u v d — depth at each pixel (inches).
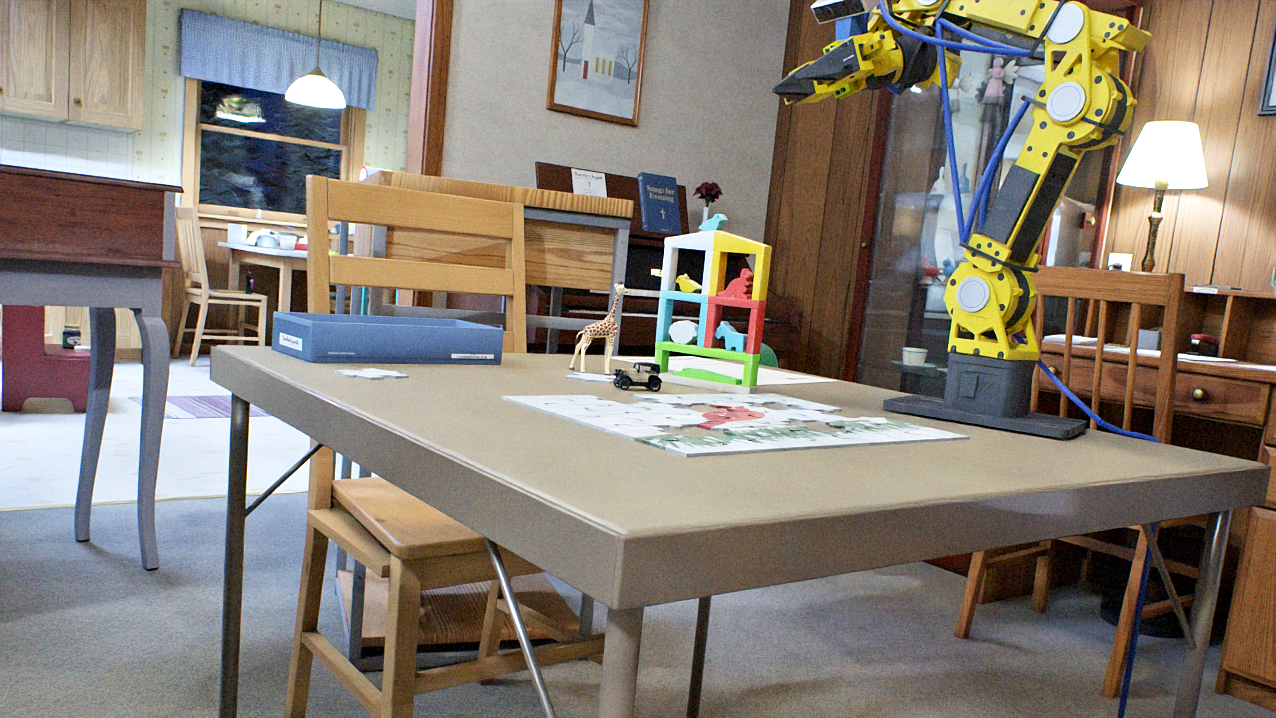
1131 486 34.49
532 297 115.44
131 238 87.50
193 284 253.59
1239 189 109.87
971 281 45.14
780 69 164.79
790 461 31.37
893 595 110.37
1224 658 89.66
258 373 41.33
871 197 131.18
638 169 150.89
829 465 31.34
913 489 28.83
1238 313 104.13
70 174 82.78
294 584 95.37
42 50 215.37
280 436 163.60
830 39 156.74
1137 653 99.35
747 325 135.15
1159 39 116.57
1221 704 88.24
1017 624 104.62
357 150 272.60
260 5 251.94
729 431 35.44
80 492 100.00
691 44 152.91
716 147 159.37
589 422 34.41
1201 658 42.74
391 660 53.94
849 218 153.94
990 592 110.75
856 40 44.79
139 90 227.85
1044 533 31.48
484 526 25.88
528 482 24.92
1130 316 111.04
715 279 47.99
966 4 45.46
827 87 48.11
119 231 86.63
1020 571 113.86
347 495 61.69
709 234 47.98
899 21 49.67
